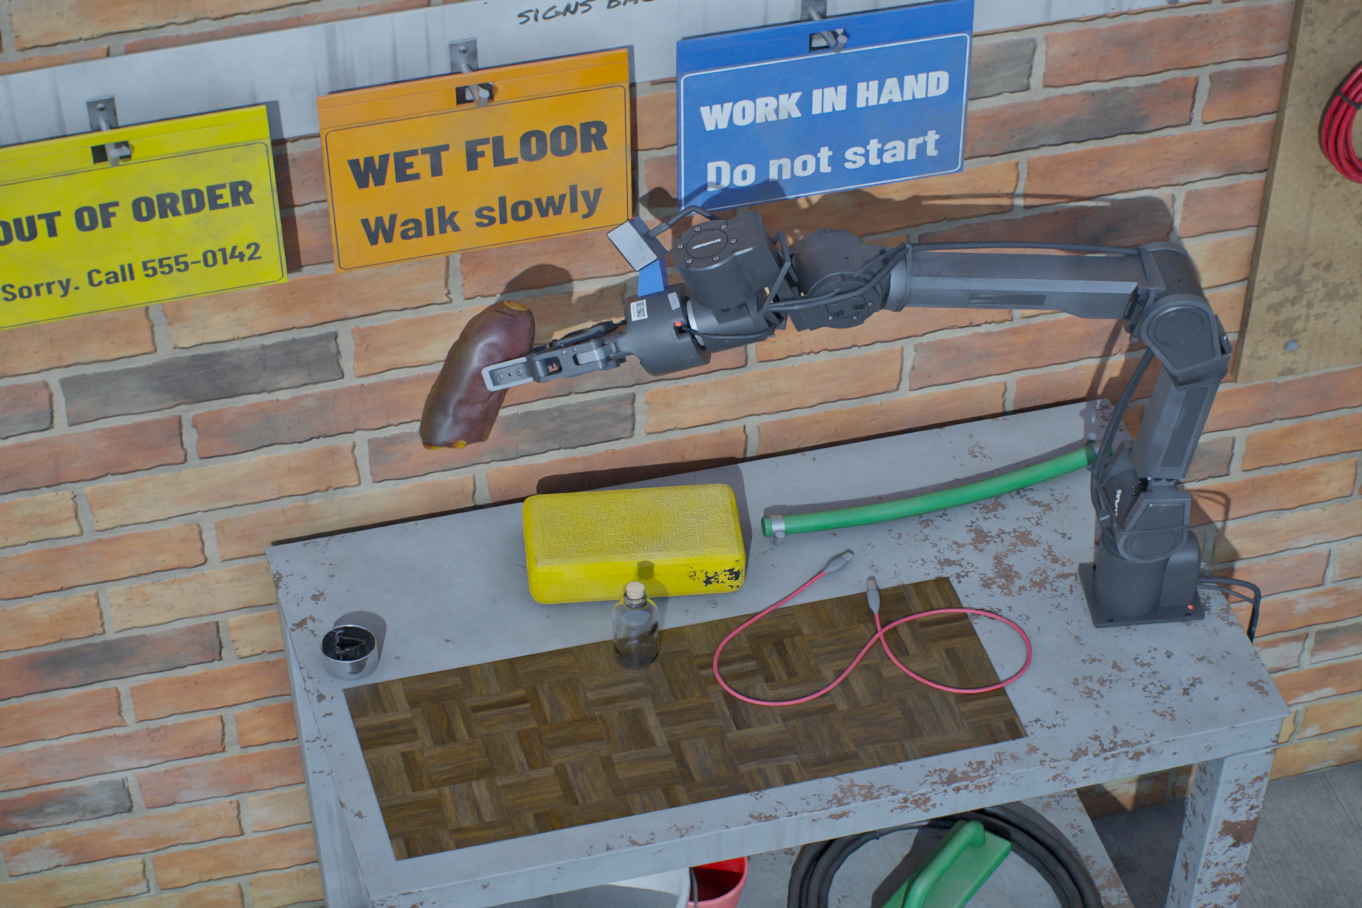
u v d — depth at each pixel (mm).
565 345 2570
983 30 2734
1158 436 2732
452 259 2781
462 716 2810
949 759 2775
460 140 2623
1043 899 3364
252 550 2993
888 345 3009
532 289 2833
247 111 2542
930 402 3085
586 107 2632
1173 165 2925
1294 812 3725
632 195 2779
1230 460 3275
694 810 2733
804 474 3037
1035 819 3446
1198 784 2933
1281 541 3404
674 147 2749
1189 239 3007
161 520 2930
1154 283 2588
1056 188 2909
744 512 3000
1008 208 2912
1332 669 3614
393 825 2718
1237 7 2795
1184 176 2940
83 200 2564
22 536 2898
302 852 3366
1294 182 2958
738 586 2909
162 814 3257
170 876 3340
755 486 3025
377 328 2819
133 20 2494
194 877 3352
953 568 2946
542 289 2836
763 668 2853
